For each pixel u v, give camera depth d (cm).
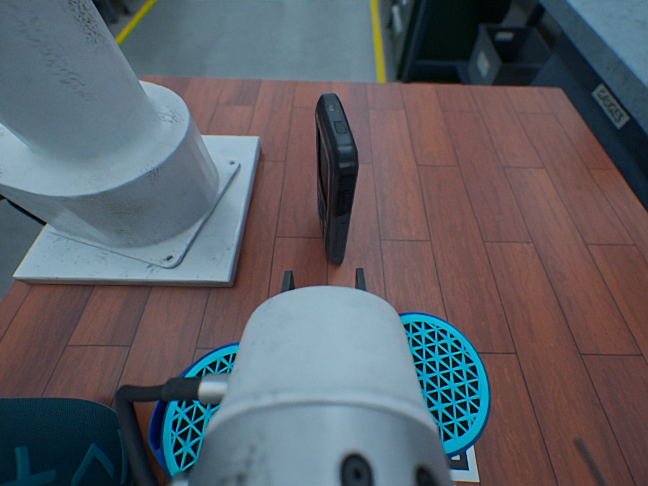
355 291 11.9
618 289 23.9
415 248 25.6
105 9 216.3
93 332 21.2
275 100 36.4
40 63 13.0
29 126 14.9
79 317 21.7
